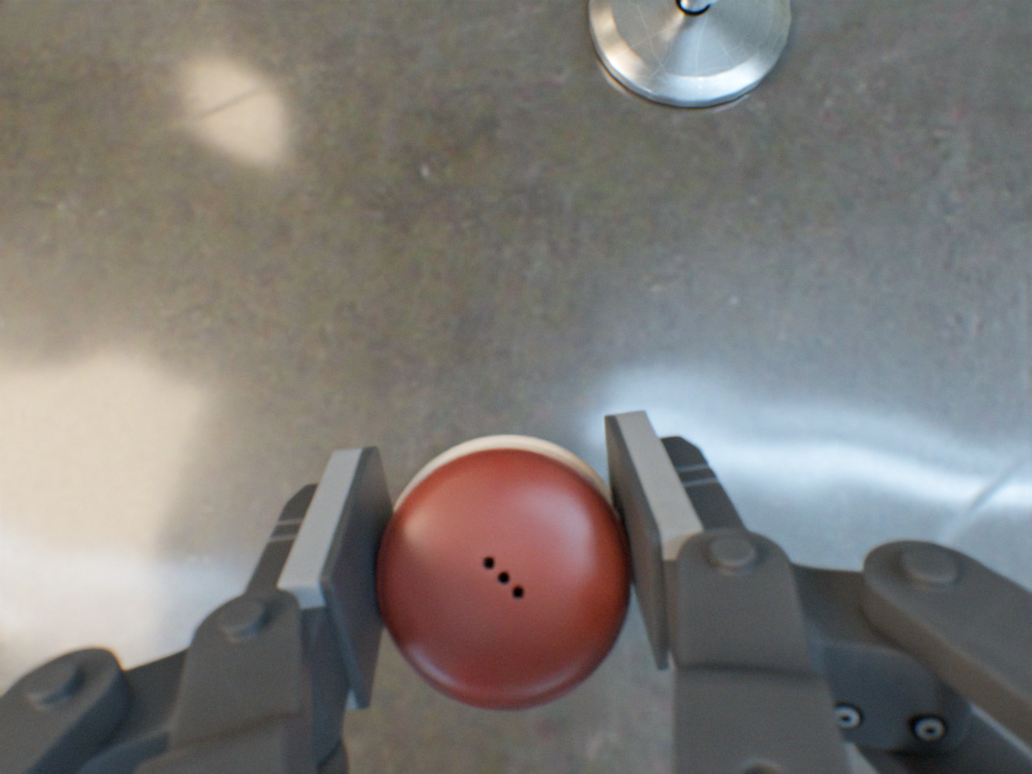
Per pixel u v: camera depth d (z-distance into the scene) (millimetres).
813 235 224
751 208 226
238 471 212
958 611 66
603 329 219
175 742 64
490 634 98
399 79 234
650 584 89
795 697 54
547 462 105
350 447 213
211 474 211
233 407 215
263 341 219
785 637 66
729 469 211
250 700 68
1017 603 66
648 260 223
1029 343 218
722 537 78
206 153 229
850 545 207
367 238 224
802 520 209
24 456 213
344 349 218
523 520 101
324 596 86
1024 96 232
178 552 208
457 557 100
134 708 75
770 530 208
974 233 224
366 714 200
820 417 214
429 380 216
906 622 67
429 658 99
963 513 209
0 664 202
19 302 221
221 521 209
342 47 236
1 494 211
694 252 223
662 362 217
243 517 209
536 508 102
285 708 66
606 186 227
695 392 215
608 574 101
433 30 237
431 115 231
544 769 197
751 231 224
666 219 225
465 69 234
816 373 216
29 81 234
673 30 227
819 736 51
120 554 208
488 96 233
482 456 105
